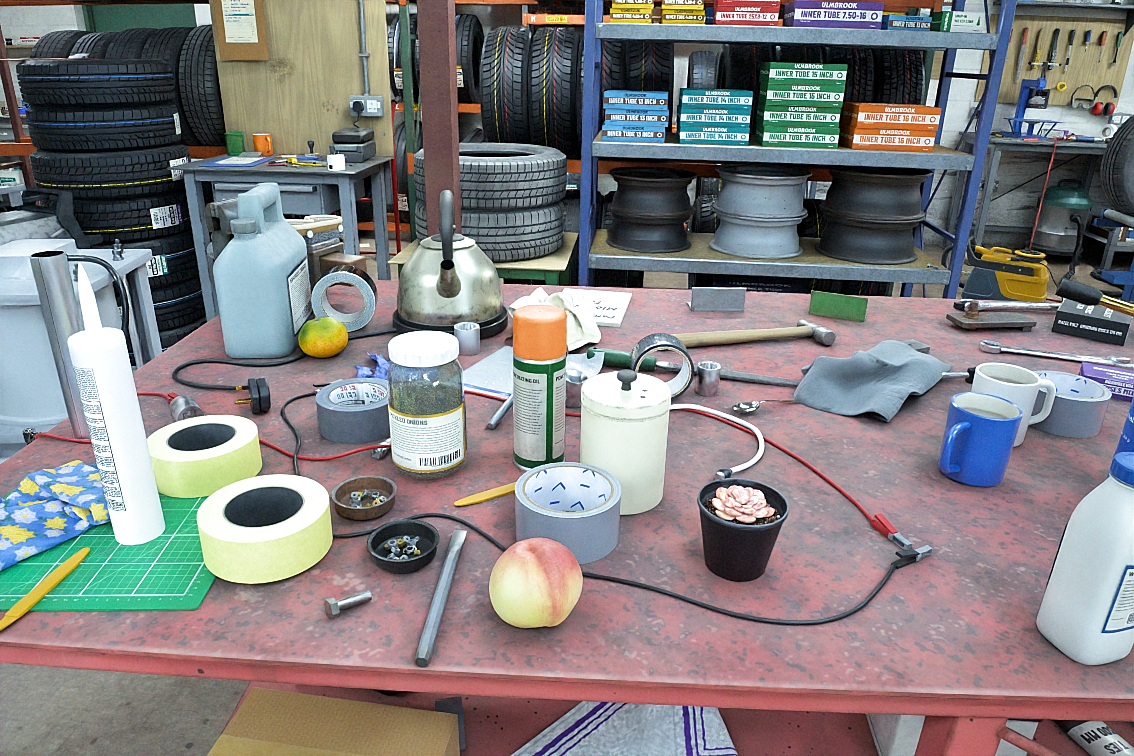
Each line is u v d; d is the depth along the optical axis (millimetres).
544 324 885
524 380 916
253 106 3476
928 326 1516
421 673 650
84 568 758
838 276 3010
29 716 1657
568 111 3461
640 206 3078
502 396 1169
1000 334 1480
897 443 1047
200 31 3640
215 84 3594
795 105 2820
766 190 3011
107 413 738
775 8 2706
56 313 944
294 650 665
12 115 4193
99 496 835
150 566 764
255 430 943
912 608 730
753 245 3079
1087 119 5701
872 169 3188
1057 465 996
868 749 1389
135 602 713
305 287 1390
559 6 5180
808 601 738
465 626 698
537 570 668
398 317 1433
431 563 784
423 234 3082
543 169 2943
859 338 1442
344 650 666
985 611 726
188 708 1695
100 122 2982
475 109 5517
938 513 885
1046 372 1146
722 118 2866
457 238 1391
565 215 3738
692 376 1148
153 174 3138
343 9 3281
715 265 3042
